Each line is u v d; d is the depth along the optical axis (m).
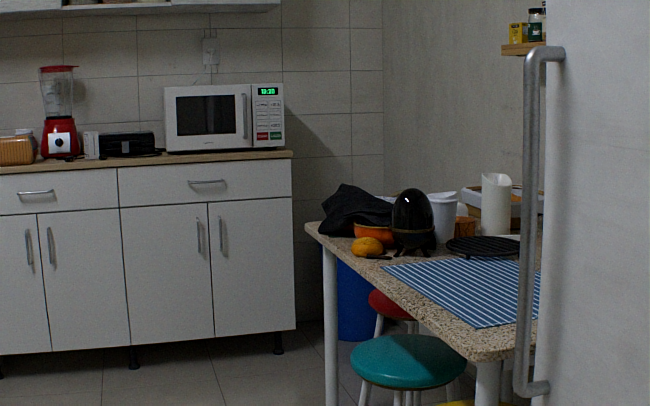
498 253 1.444
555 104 0.772
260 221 2.712
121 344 2.636
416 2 2.779
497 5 2.163
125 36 2.864
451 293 1.234
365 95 3.204
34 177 2.444
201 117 2.920
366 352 1.737
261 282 2.753
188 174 2.604
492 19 2.204
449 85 2.554
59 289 2.535
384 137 3.255
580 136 0.730
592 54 0.696
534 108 0.742
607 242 0.696
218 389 2.557
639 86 0.629
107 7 2.546
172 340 2.690
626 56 0.643
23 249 2.473
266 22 3.022
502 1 2.131
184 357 2.870
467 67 2.404
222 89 2.615
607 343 0.702
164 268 2.636
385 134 3.239
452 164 2.580
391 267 1.420
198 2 2.622
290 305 2.803
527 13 1.999
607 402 0.702
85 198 2.510
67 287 2.542
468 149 2.447
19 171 2.414
